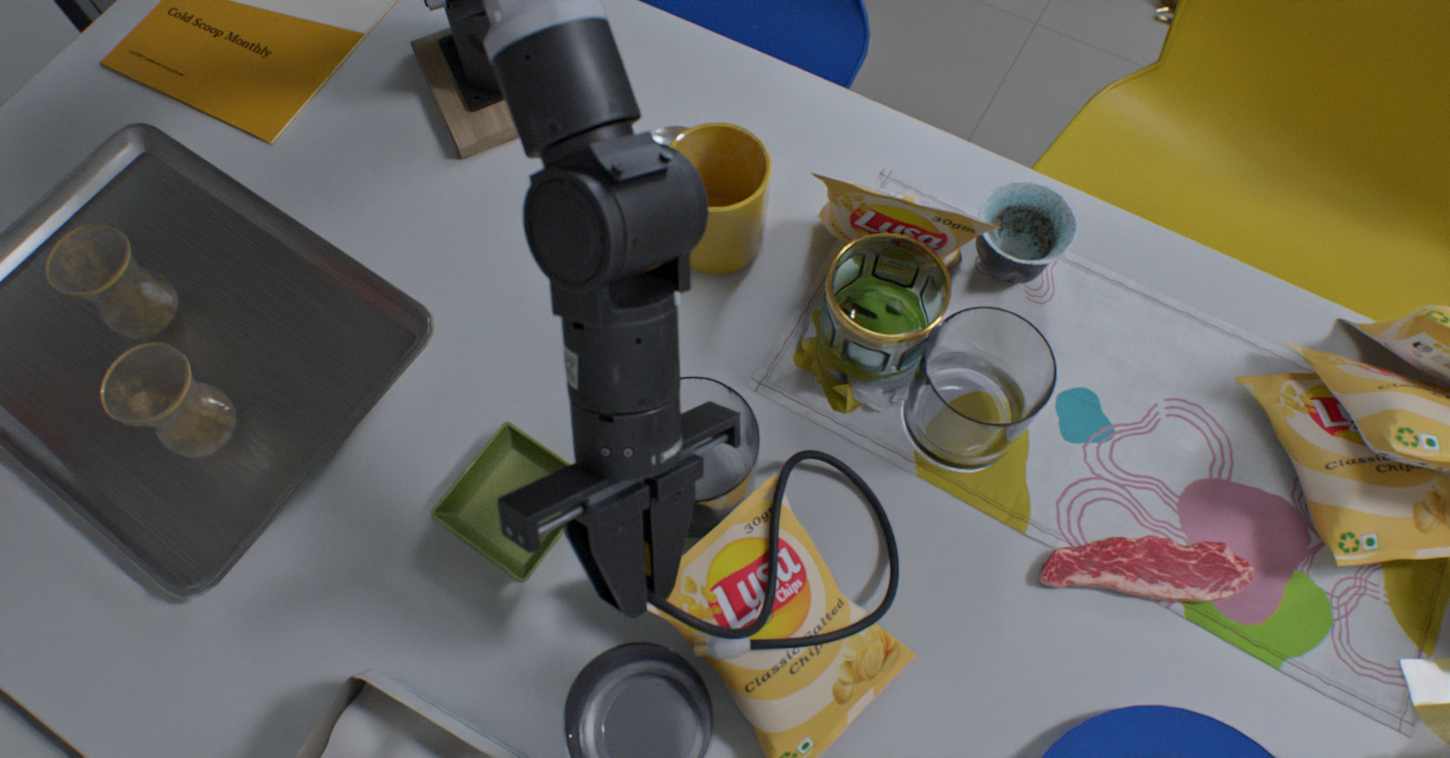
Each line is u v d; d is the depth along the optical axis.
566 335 0.456
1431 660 0.604
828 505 0.668
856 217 0.654
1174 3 1.786
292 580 0.660
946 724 0.604
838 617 0.590
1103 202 0.764
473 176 0.799
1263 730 0.594
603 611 0.643
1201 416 0.683
